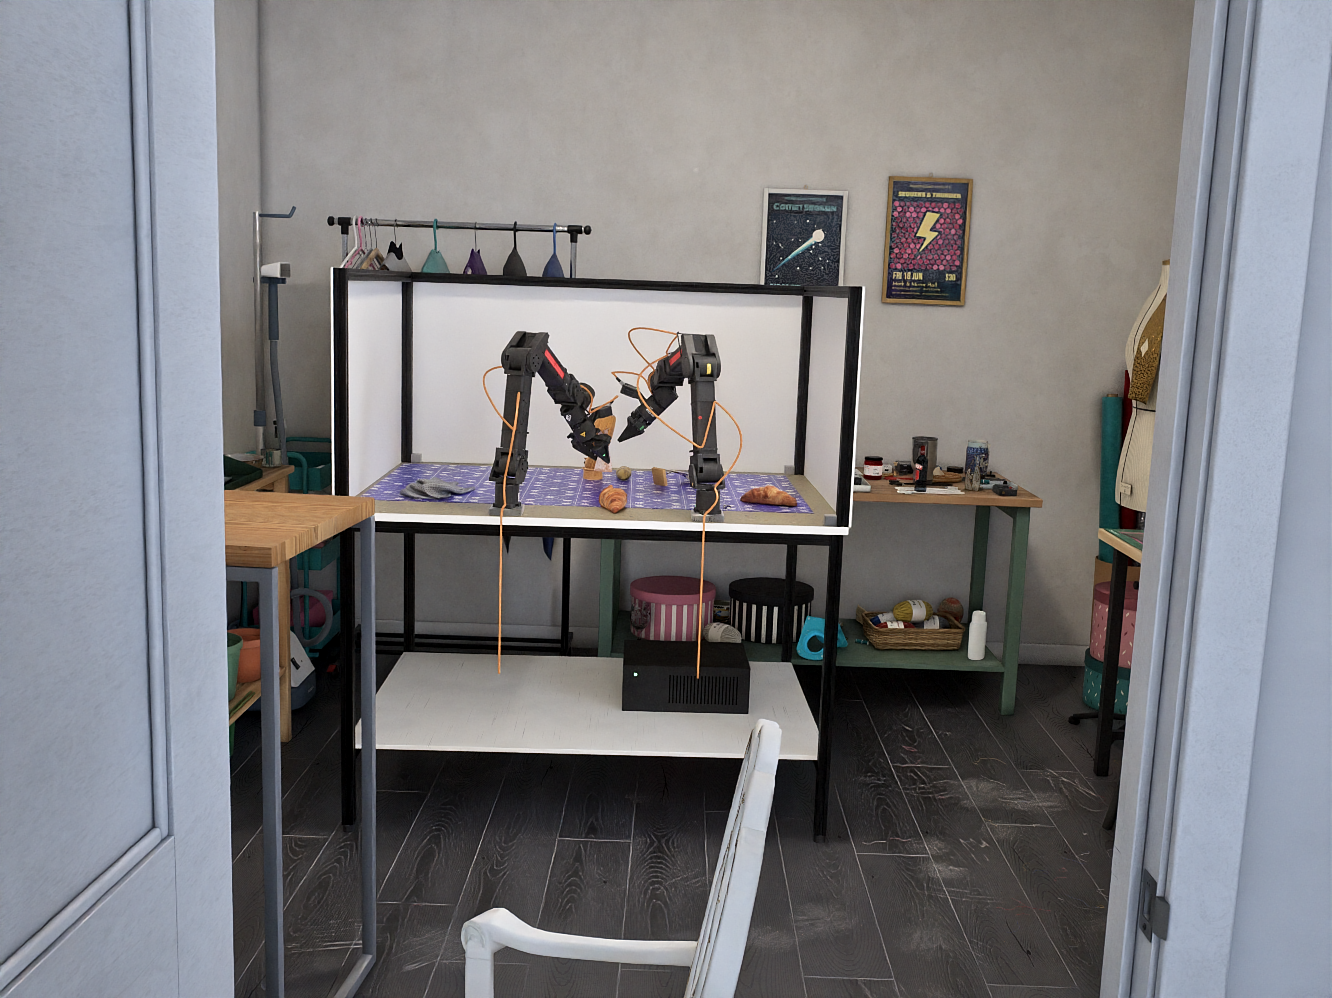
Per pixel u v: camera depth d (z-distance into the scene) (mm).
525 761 3816
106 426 941
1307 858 1187
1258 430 1108
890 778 3785
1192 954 1186
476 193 4764
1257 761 1172
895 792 3680
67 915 901
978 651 4439
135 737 1008
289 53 4691
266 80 4707
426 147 4739
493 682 3824
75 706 914
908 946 2812
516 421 3161
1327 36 1056
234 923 2807
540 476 3823
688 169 4743
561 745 3323
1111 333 4824
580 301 3980
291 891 2962
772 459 4073
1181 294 1157
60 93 859
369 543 2509
